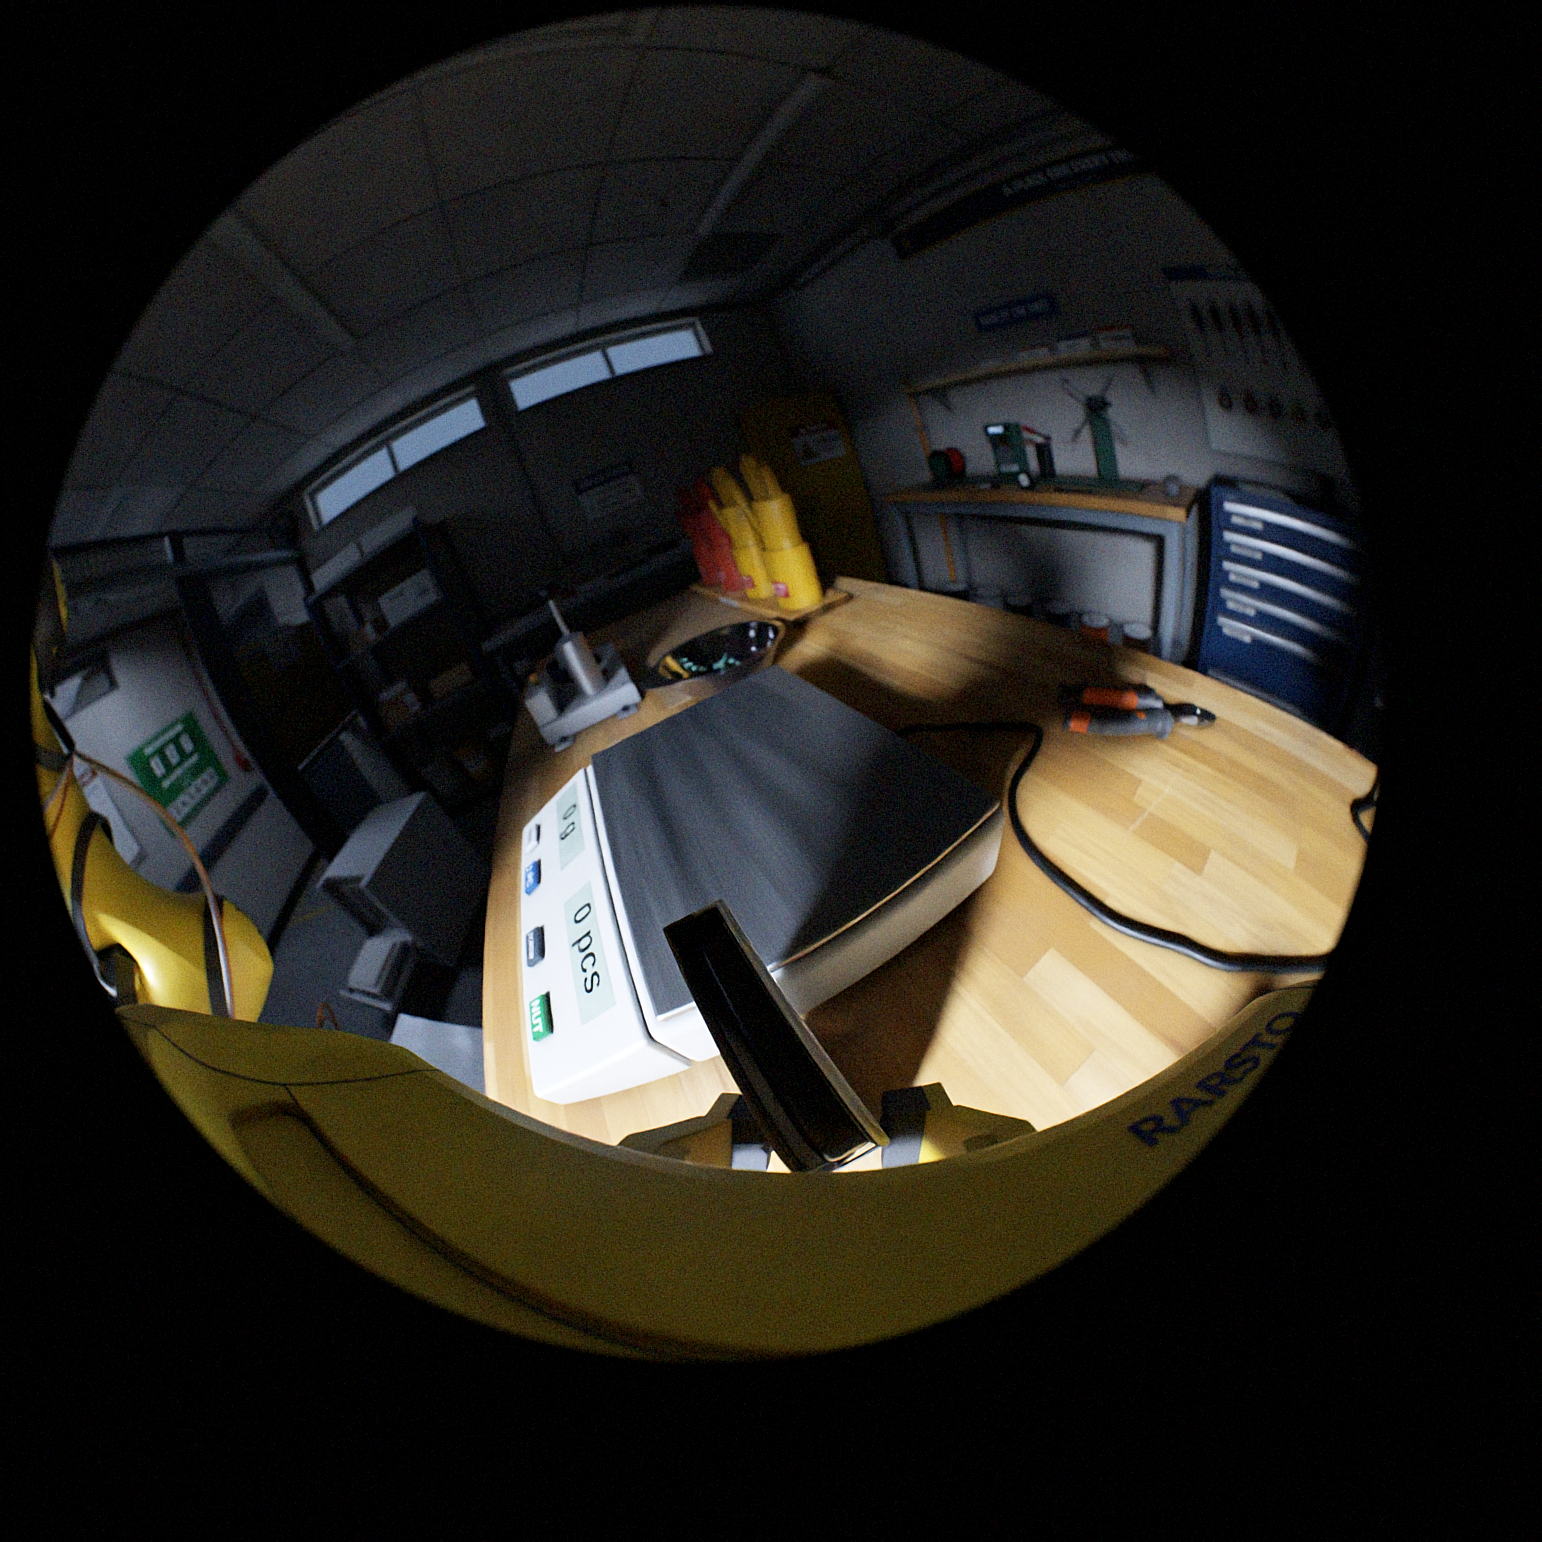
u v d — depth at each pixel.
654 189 0.842
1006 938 0.175
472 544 2.393
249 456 1.007
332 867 1.185
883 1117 0.056
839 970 0.169
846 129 0.470
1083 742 0.262
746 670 0.540
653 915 0.202
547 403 2.246
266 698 1.337
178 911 0.080
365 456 1.946
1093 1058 0.081
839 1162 0.063
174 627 1.277
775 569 0.722
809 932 0.164
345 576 1.687
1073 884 0.176
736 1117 0.057
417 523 1.763
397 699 2.058
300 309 0.493
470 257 0.874
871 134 0.476
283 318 0.483
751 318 2.431
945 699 0.397
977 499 1.370
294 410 1.034
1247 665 0.508
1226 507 0.429
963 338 1.338
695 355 2.416
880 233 1.173
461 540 2.356
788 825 0.229
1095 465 1.116
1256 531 0.353
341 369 1.050
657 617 1.091
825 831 0.215
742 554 0.833
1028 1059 0.105
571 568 2.685
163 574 0.589
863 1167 0.092
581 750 0.585
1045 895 0.183
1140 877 0.146
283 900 1.737
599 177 0.680
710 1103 0.151
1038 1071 0.096
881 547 2.949
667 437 2.599
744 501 0.737
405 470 2.029
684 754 0.332
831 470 2.573
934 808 0.197
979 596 1.803
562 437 2.367
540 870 0.307
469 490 2.268
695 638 0.693
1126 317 0.534
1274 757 0.103
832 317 1.974
